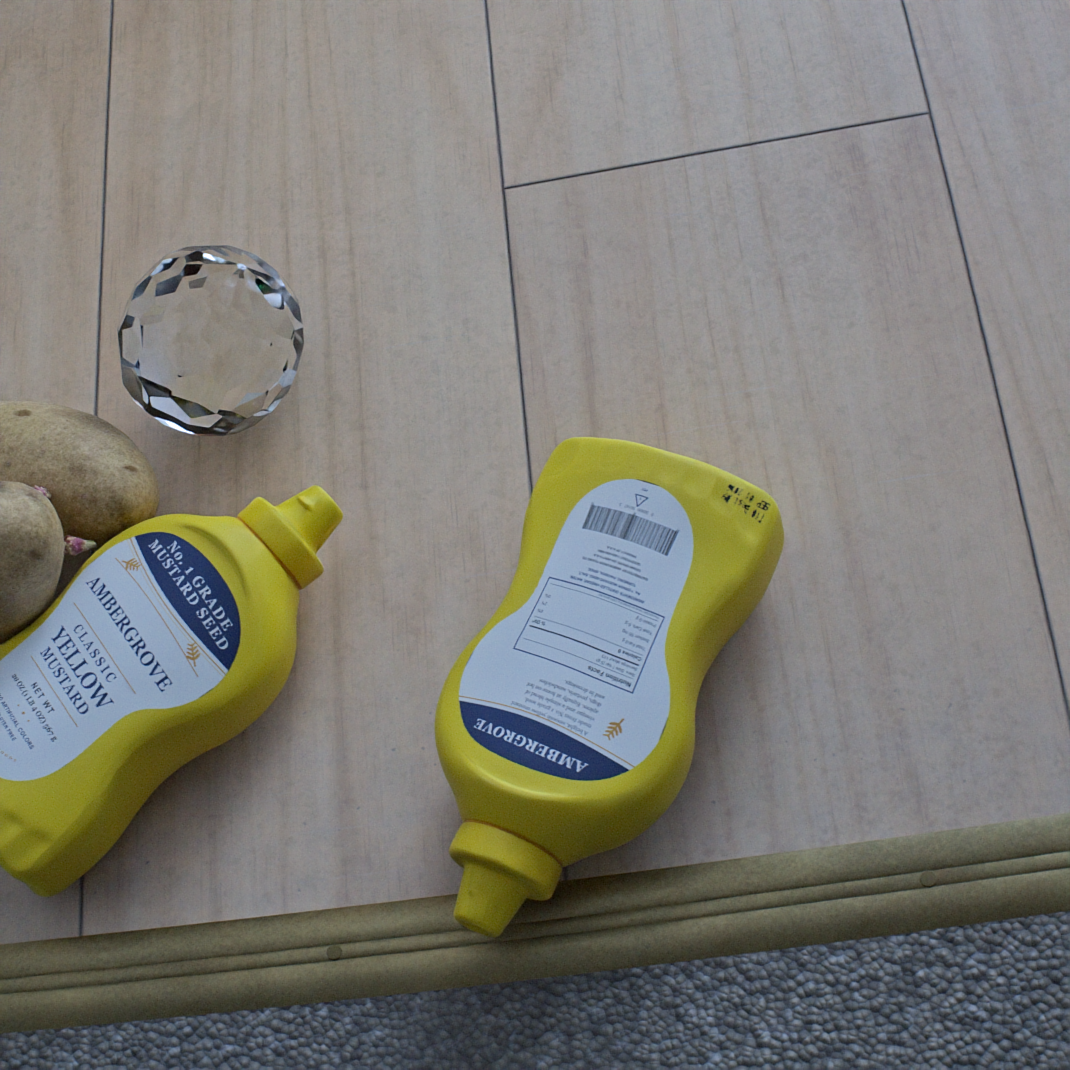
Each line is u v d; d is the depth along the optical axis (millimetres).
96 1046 760
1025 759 730
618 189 902
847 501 799
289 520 807
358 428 872
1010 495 783
